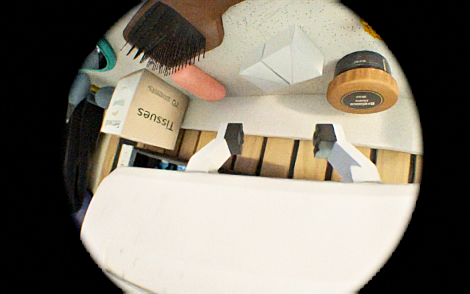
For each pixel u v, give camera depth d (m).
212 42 0.156
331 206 0.058
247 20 0.134
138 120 0.263
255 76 0.181
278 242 0.054
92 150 0.610
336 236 0.051
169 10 0.120
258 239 0.055
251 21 0.134
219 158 0.105
